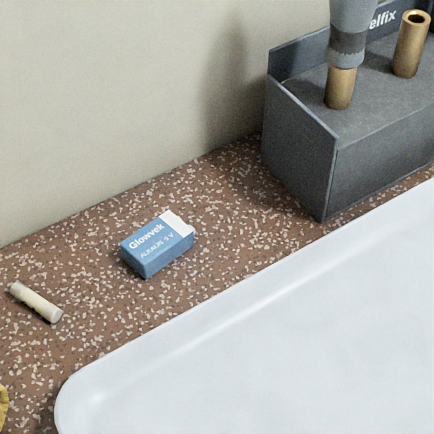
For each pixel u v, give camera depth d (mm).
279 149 547
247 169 576
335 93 503
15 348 472
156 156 558
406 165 557
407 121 515
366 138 499
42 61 443
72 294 499
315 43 526
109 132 514
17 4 409
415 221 538
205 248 526
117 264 516
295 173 542
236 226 539
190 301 497
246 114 586
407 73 532
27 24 421
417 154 556
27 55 435
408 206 537
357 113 511
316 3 548
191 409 443
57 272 511
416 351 470
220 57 528
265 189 563
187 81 525
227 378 456
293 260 496
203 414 441
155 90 512
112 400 446
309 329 479
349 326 481
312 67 542
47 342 475
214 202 554
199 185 565
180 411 442
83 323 485
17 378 459
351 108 514
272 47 552
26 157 485
